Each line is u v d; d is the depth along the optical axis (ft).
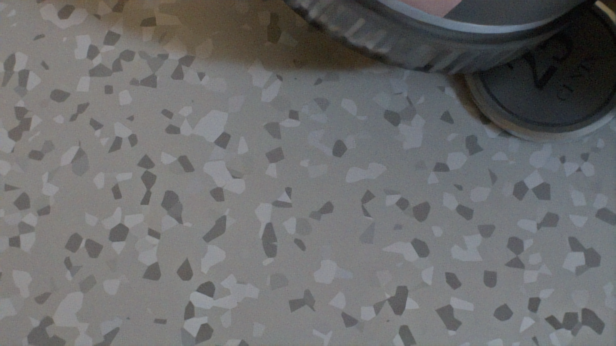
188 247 0.526
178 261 0.524
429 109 0.541
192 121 0.548
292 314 0.511
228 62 0.558
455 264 0.513
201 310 0.515
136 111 0.552
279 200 0.531
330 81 0.550
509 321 0.502
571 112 0.530
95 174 0.542
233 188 0.534
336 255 0.519
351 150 0.537
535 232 0.516
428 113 0.540
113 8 0.574
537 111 0.531
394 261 0.516
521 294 0.506
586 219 0.516
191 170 0.539
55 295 0.522
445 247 0.517
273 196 0.532
